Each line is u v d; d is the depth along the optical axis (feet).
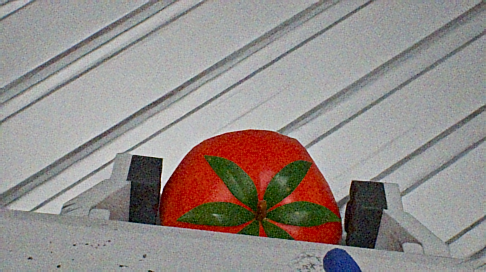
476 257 1.138
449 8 1.202
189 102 1.192
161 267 0.827
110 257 0.830
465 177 1.156
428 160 1.198
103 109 1.142
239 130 1.148
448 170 1.156
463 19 1.216
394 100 1.170
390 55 1.183
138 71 1.155
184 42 1.167
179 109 1.189
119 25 1.174
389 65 1.188
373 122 1.162
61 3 1.166
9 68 1.144
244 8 1.182
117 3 1.172
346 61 1.177
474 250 1.177
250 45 1.175
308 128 1.196
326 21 1.228
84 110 1.140
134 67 1.156
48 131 1.131
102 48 1.199
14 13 1.159
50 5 1.165
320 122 1.198
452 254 1.174
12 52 1.149
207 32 1.172
